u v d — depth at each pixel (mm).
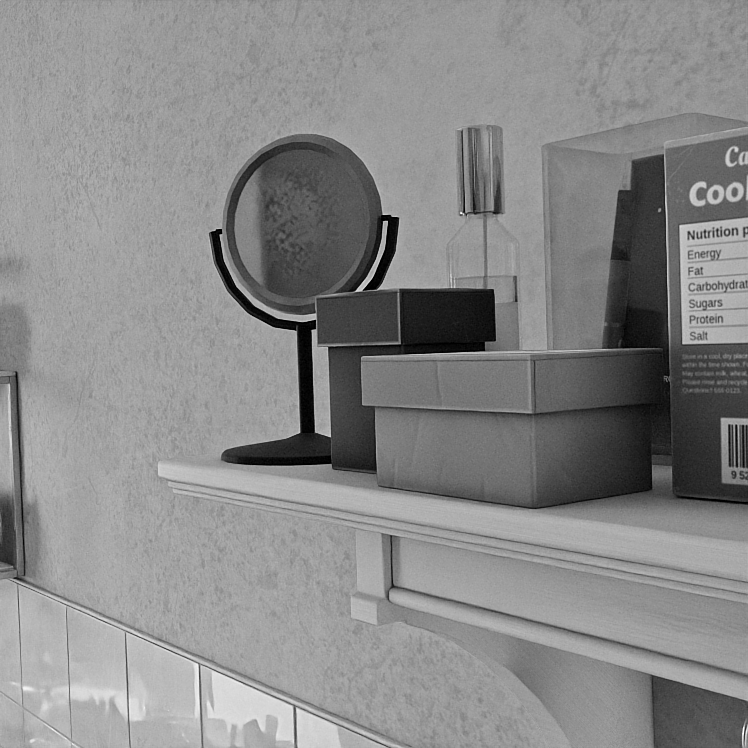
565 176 622
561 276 628
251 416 906
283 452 538
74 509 1215
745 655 338
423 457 415
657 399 401
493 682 687
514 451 375
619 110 589
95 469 1165
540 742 657
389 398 425
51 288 1241
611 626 380
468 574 438
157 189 1023
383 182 754
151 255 1039
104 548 1155
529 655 530
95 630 1164
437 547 452
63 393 1226
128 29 1057
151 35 1019
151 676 1060
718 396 370
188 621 1011
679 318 379
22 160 1296
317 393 828
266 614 901
